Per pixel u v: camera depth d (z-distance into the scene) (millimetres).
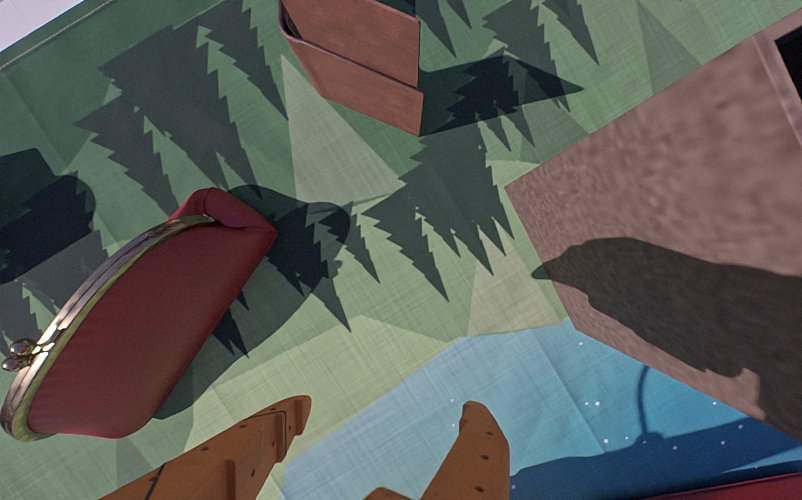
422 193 207
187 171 203
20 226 202
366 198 206
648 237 107
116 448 209
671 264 104
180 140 202
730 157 71
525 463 216
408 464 214
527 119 206
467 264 209
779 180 65
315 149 204
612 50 206
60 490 209
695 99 72
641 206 103
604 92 207
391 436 213
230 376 209
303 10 122
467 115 205
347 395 211
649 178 95
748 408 103
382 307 209
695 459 218
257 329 208
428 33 203
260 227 186
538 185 162
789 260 70
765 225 71
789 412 89
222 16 200
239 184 204
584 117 207
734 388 104
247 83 202
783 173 64
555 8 204
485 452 67
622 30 205
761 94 61
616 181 108
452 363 212
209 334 206
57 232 203
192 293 166
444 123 205
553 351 213
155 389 185
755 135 65
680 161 83
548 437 215
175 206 204
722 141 71
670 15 206
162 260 146
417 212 207
